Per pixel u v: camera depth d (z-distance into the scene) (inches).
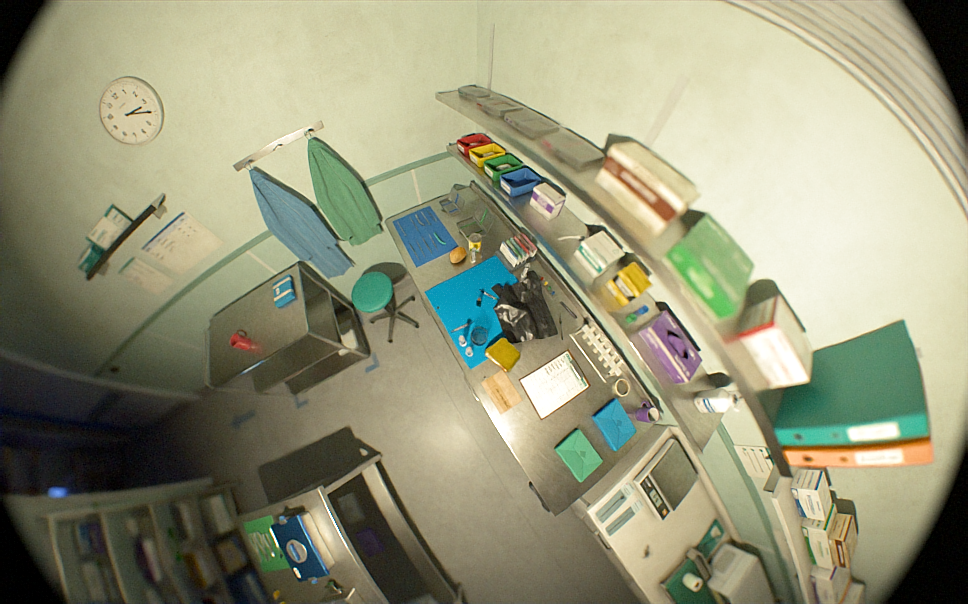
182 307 34.35
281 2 12.21
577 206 35.31
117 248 14.00
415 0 20.60
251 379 65.80
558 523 48.66
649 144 19.34
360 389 67.99
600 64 18.20
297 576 17.01
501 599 36.23
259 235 38.68
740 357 12.43
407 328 78.72
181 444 46.89
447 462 58.53
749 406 10.91
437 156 50.76
